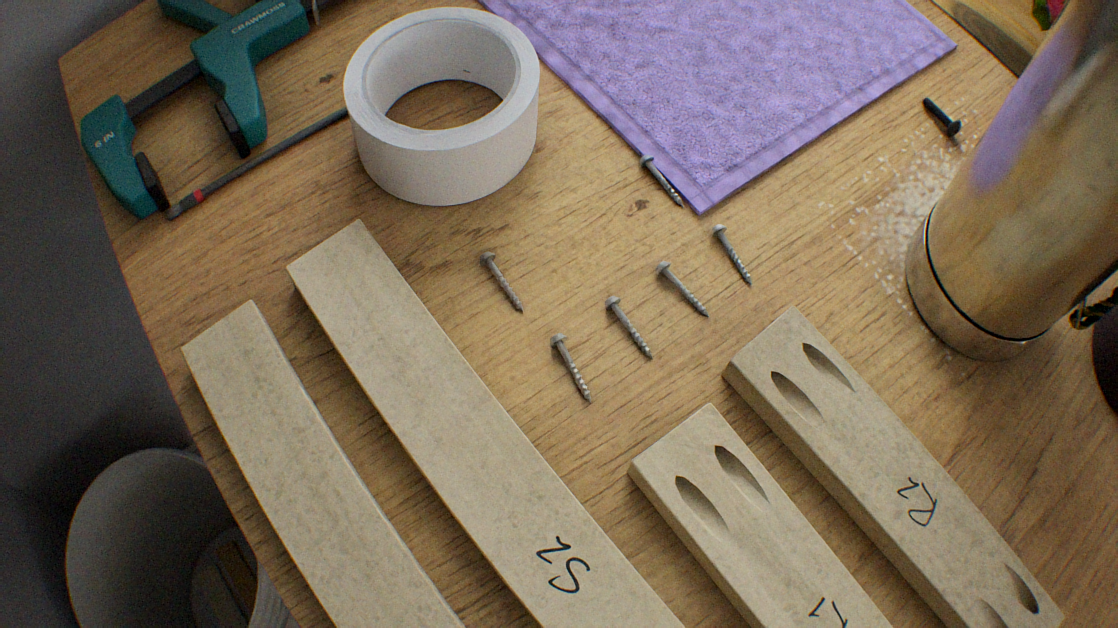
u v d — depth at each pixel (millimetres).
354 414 336
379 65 374
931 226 352
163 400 927
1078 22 209
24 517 778
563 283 370
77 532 762
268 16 417
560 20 446
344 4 455
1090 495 330
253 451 306
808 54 446
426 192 374
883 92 437
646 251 380
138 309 353
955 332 351
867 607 289
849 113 426
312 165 395
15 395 691
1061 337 371
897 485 313
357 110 348
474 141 345
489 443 315
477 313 361
